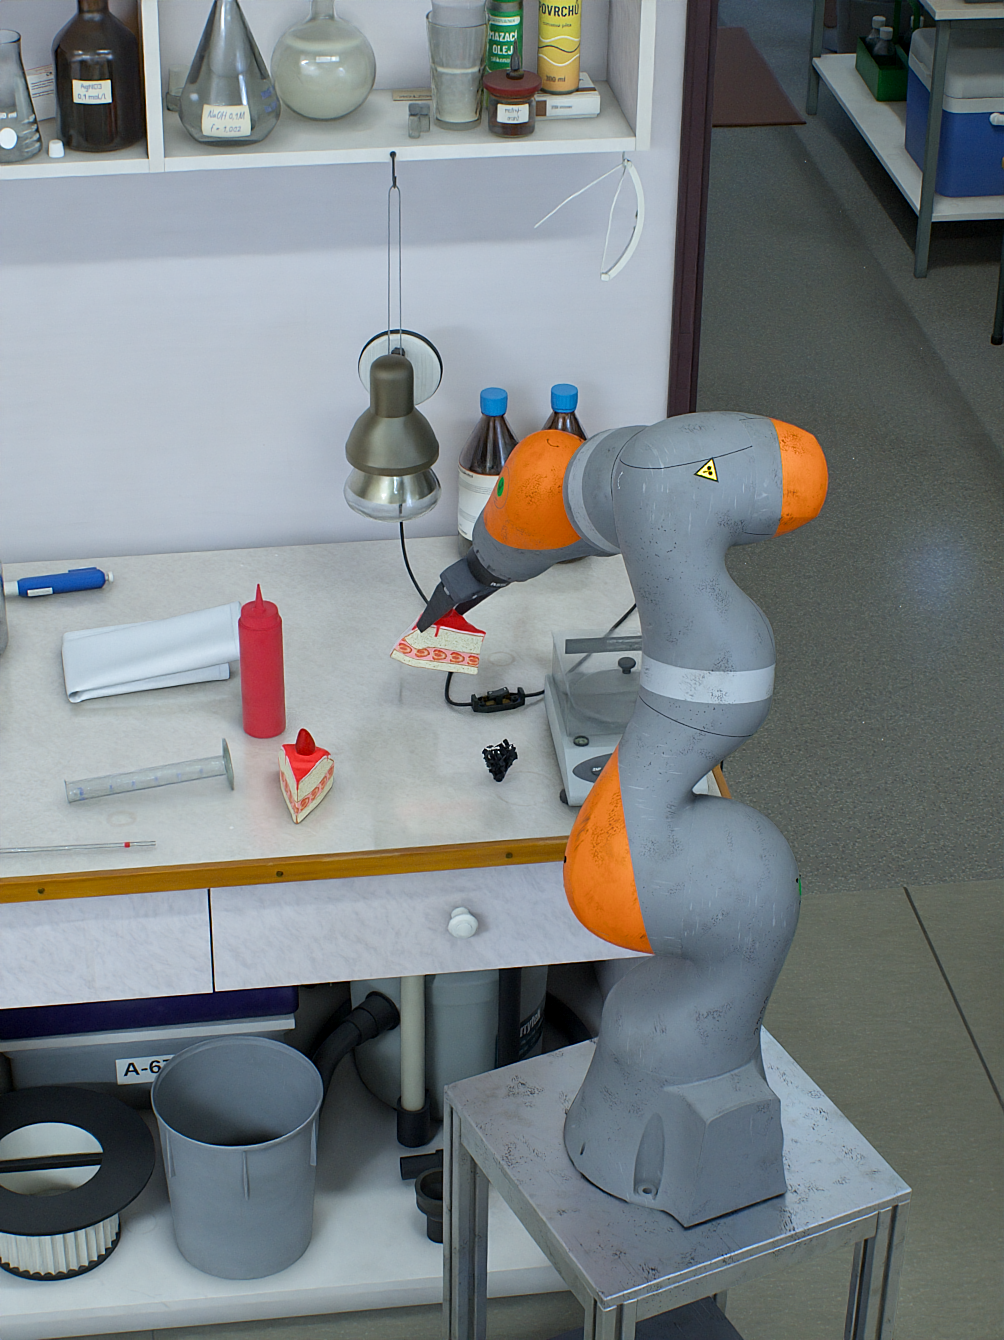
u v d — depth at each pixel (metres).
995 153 6.632
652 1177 3.097
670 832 2.917
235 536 3.951
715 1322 3.470
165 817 3.389
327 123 3.535
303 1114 3.784
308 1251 3.792
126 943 3.368
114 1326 3.773
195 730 3.547
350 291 3.783
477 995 3.865
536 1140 3.174
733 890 2.909
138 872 3.295
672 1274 2.999
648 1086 3.042
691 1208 3.043
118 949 3.371
